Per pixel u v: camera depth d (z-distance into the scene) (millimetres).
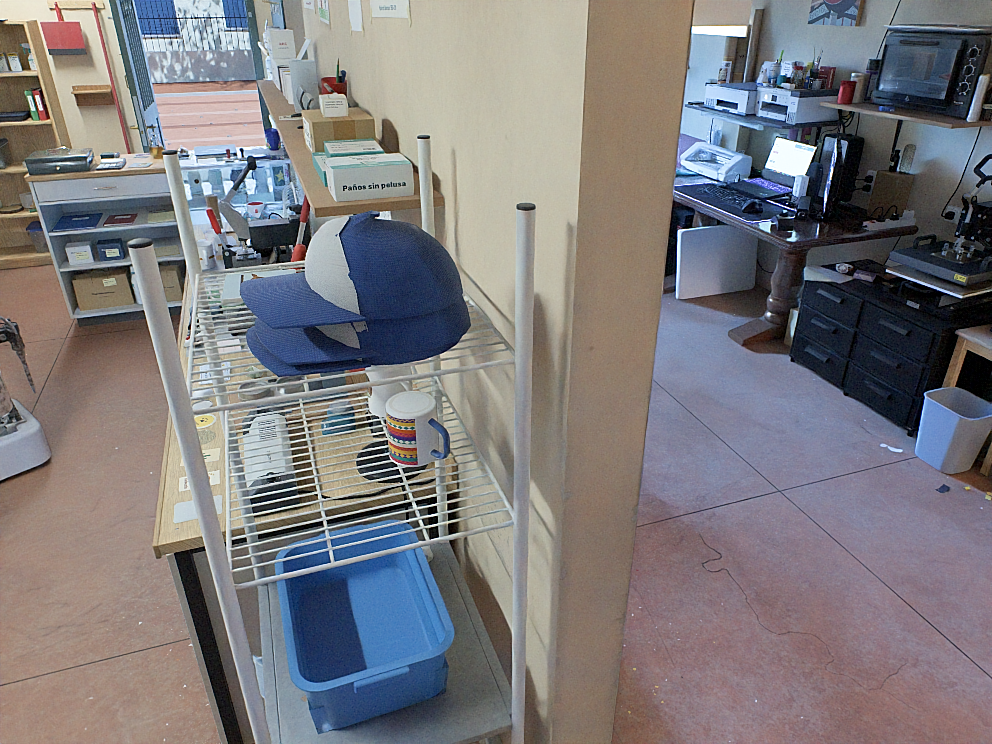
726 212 3953
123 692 2101
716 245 4776
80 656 2217
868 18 3870
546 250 894
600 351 882
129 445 3263
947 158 3561
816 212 3910
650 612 2372
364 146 1472
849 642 2260
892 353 3309
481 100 1041
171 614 2367
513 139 942
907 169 3787
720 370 3911
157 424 3424
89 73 5281
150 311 700
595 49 712
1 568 2560
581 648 1132
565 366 895
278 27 4536
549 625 1128
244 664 939
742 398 3637
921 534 2714
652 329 894
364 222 850
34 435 3034
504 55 926
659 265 854
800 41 4354
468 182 1168
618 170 780
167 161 1073
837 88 4143
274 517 1489
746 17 833
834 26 4094
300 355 843
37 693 2099
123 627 2319
